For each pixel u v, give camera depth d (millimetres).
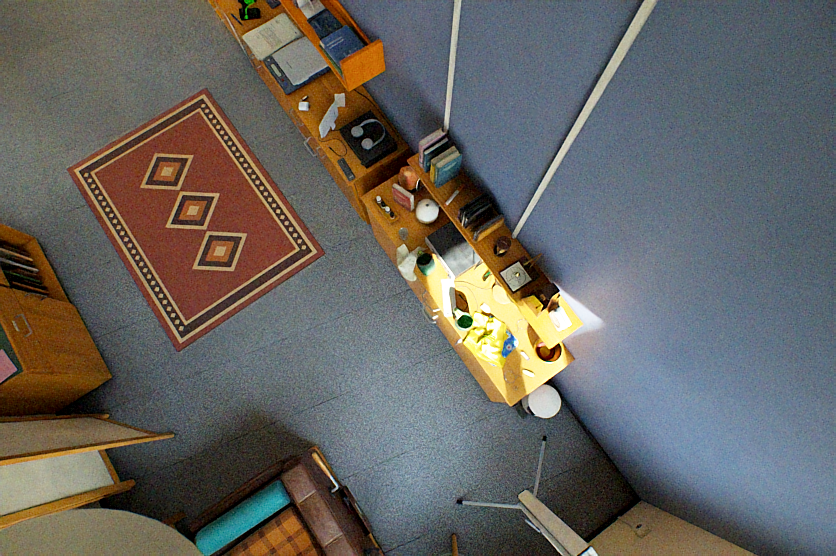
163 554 680
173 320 3414
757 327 1201
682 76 961
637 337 1797
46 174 3698
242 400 3284
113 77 3908
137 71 3922
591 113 1270
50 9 4072
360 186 2969
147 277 3491
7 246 3250
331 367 3338
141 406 3275
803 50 745
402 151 2907
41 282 3379
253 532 2667
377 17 2160
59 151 3746
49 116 3821
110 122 3808
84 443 2458
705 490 2089
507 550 3056
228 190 3657
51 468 2600
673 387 1782
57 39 3998
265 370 3333
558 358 2482
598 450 3202
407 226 2745
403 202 2693
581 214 1622
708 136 992
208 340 3384
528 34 1304
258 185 3667
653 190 1237
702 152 1029
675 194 1175
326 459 3190
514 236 2242
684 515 2526
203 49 3973
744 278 1140
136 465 3183
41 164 3719
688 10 869
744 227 1050
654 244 1368
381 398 3286
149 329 3404
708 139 996
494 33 1440
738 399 1460
